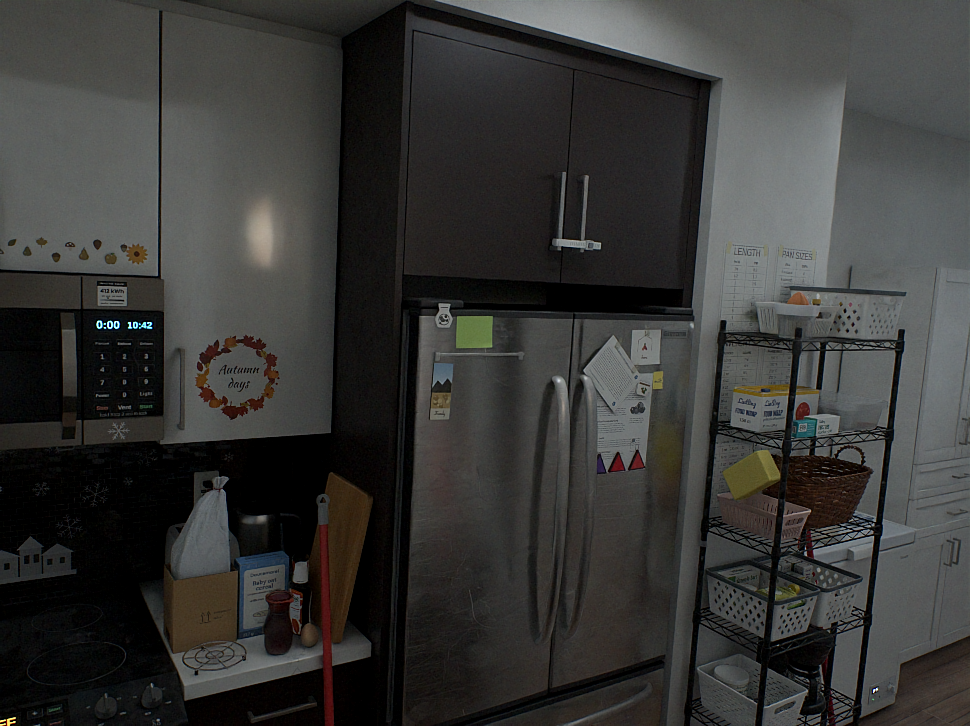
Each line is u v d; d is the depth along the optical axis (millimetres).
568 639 2173
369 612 1982
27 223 1713
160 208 1864
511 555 2022
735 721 2383
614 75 2103
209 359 1961
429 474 1860
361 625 2026
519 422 1981
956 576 4008
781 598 2300
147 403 1820
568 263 2094
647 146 2191
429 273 1871
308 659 1874
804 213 2538
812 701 2430
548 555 2095
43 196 1723
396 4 1785
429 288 2644
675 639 2466
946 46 2747
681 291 2349
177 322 1908
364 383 1982
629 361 2148
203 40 1858
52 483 2095
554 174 2029
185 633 1862
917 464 3643
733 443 2493
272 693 1860
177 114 1848
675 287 2322
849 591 2504
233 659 1844
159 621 2016
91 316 1736
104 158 1778
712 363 2393
